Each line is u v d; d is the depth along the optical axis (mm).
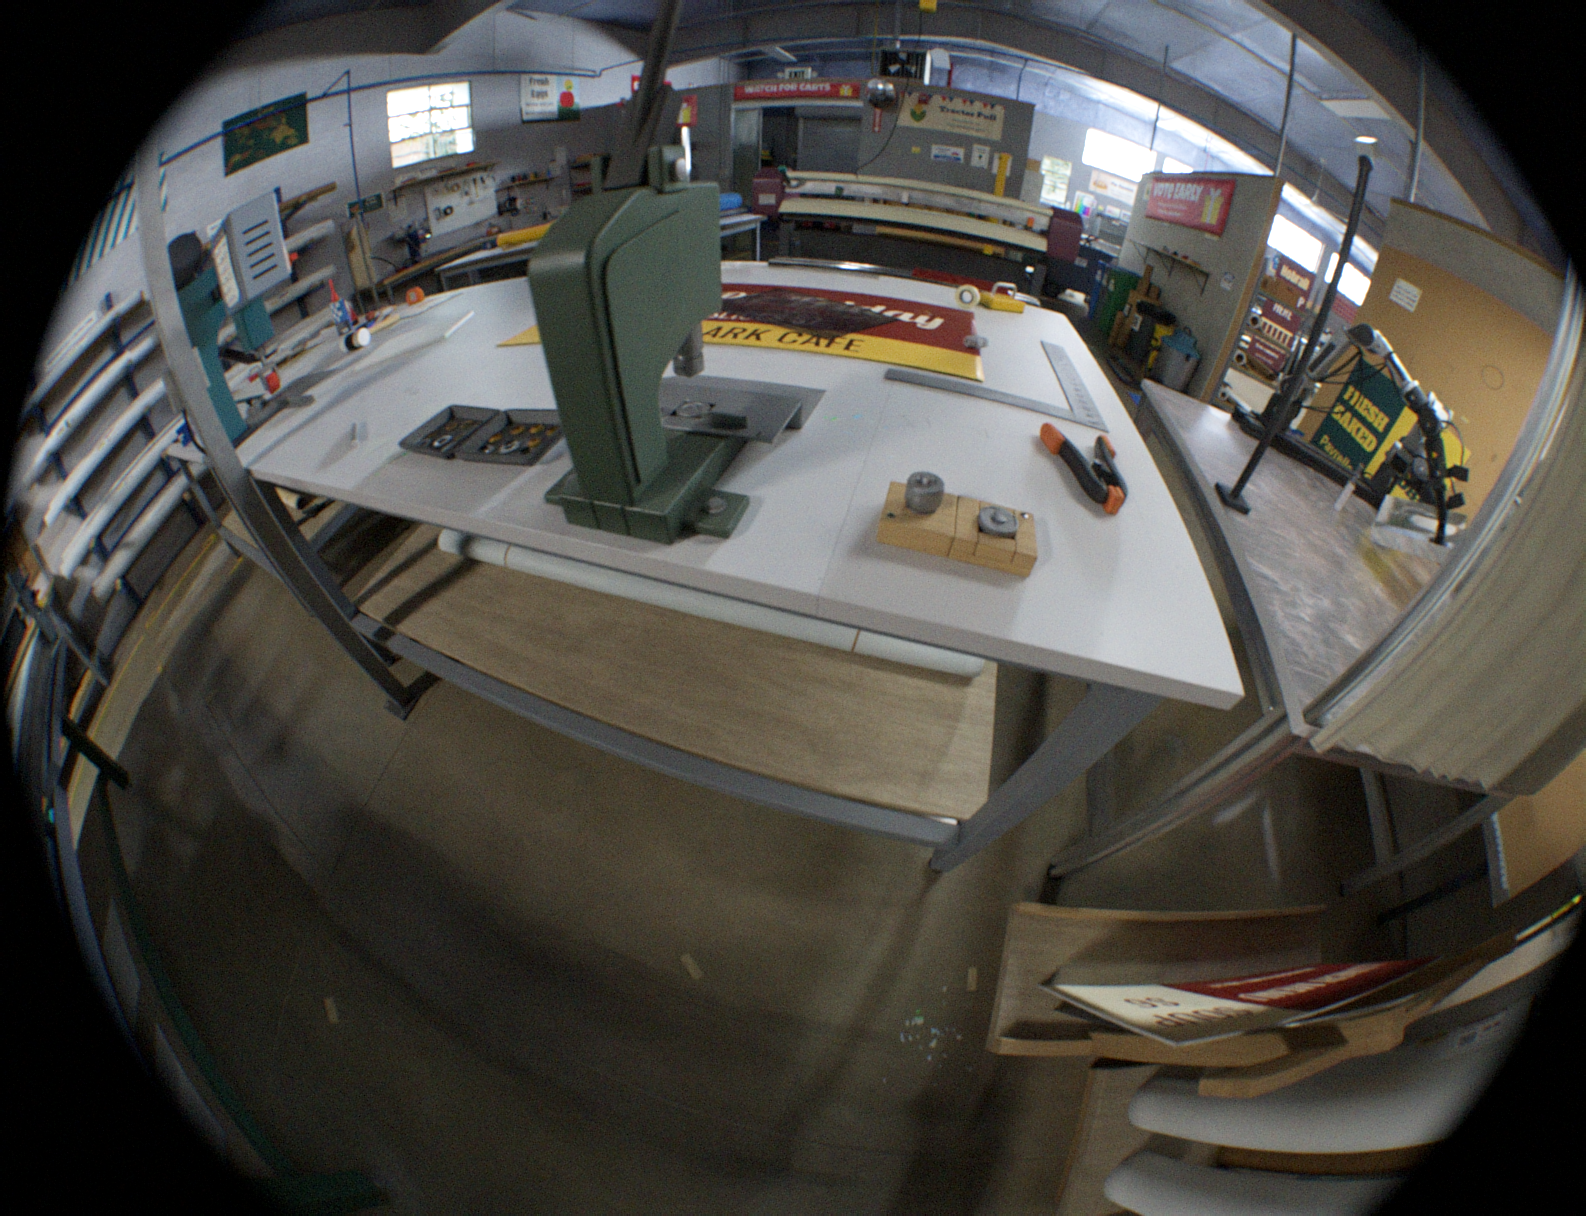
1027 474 486
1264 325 5169
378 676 1010
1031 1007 695
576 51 3115
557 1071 605
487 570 1159
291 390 813
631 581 1068
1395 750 308
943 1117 605
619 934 842
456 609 1063
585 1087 594
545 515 402
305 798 857
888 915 917
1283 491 741
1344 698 327
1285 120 1139
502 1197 328
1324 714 353
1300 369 457
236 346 1577
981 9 3091
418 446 462
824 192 1989
